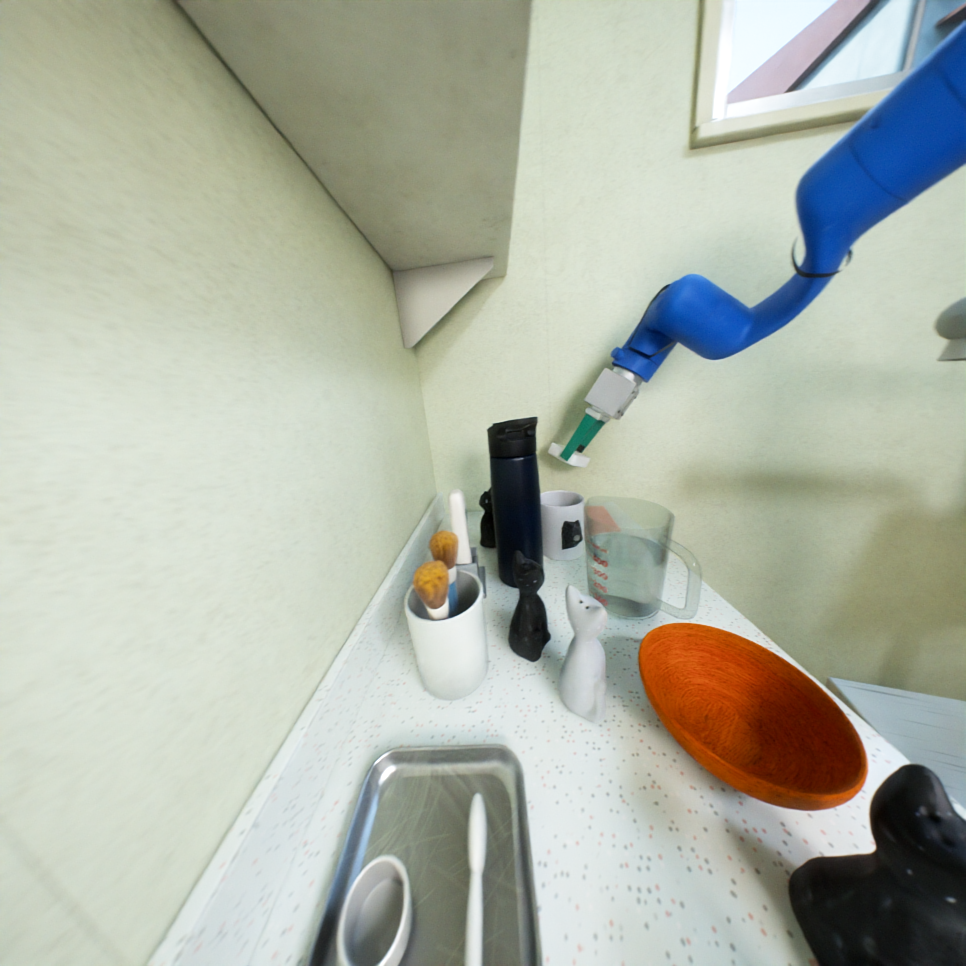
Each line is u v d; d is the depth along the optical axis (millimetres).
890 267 529
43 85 110
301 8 169
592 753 215
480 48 197
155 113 148
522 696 262
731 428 625
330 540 266
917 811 106
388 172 291
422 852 175
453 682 255
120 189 131
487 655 286
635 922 146
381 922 150
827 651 765
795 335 569
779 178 504
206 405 162
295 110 224
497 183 322
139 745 122
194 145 168
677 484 667
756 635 297
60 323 109
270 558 197
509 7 178
